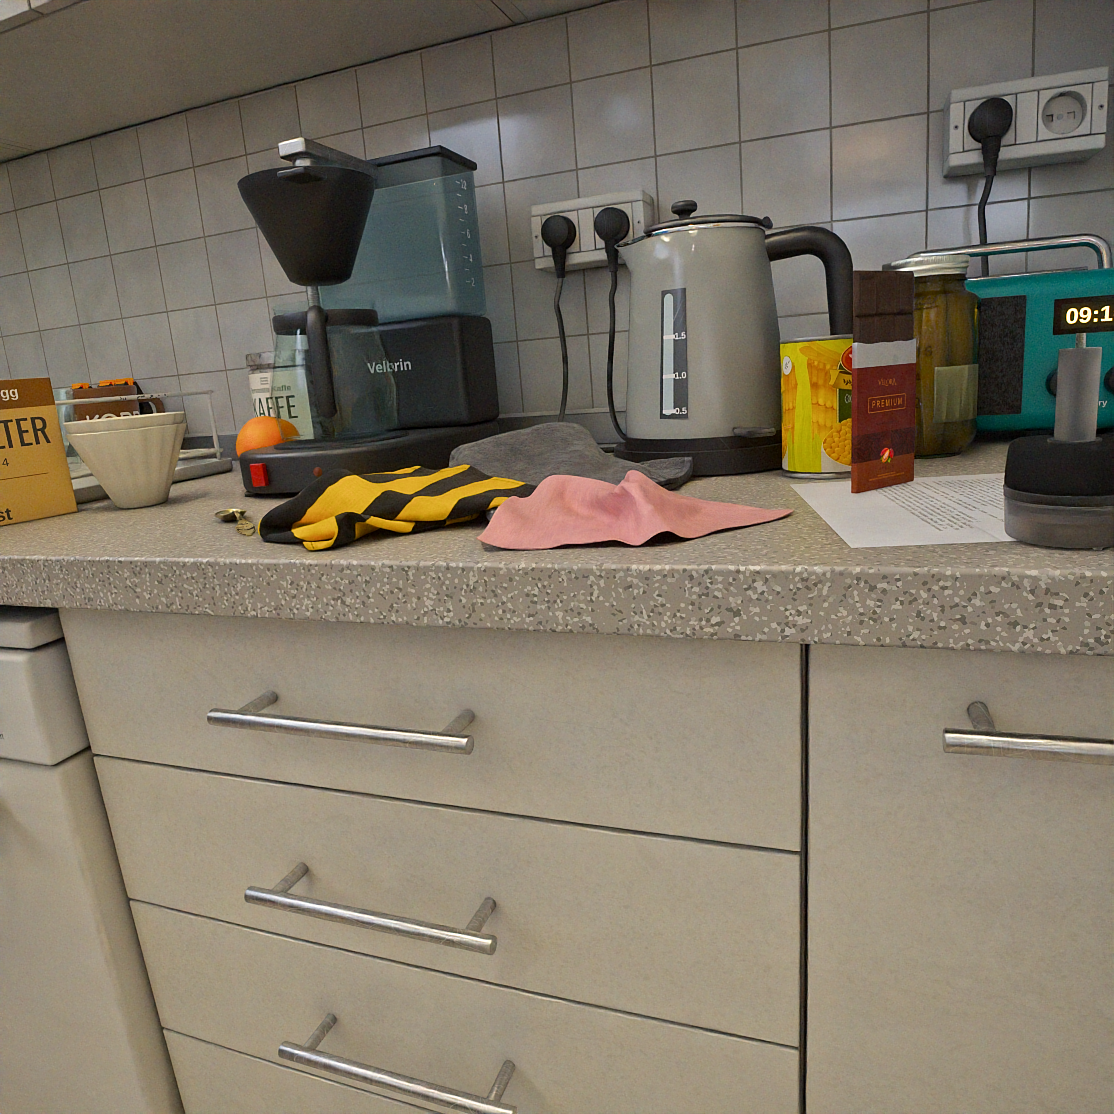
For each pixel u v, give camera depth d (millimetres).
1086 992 410
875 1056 464
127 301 1239
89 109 1073
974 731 361
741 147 883
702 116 889
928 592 352
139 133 1155
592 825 498
